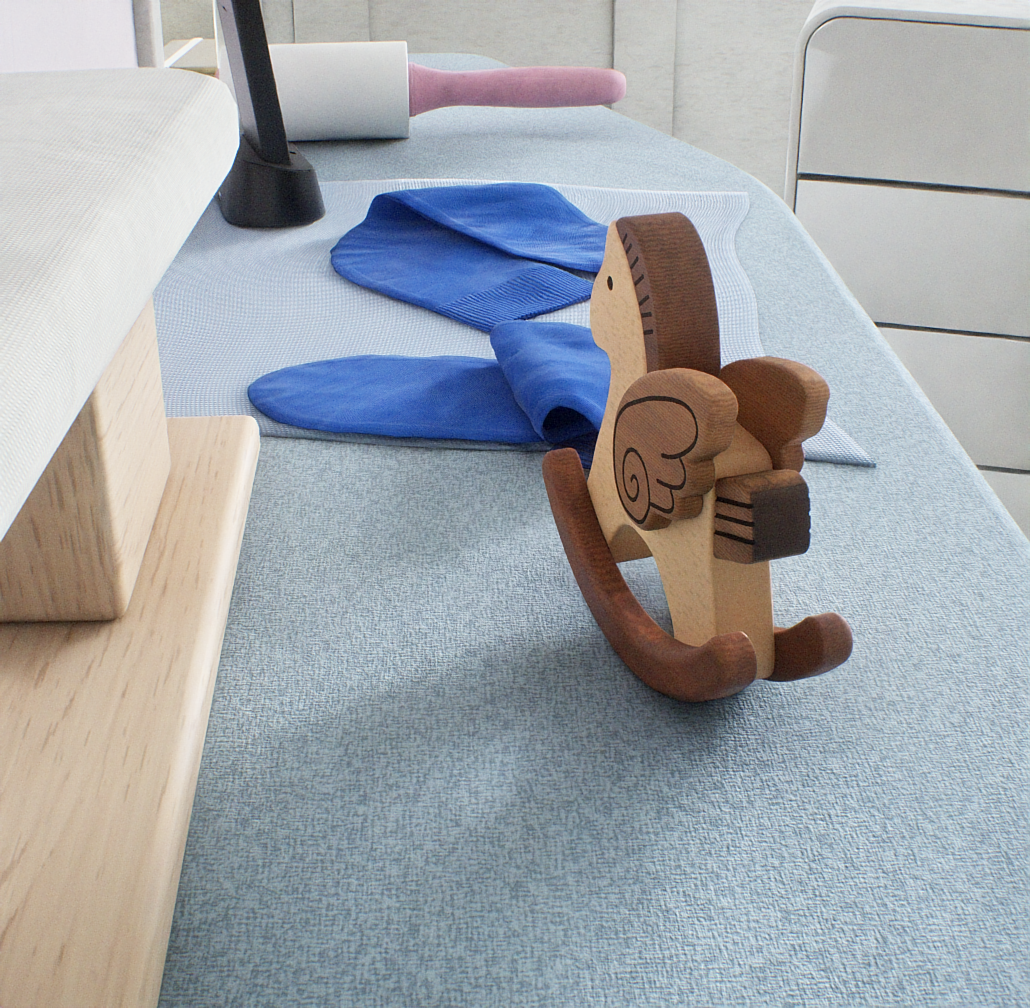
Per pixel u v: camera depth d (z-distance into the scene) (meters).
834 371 0.507
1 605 0.326
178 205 0.325
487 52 2.110
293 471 0.435
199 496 0.389
